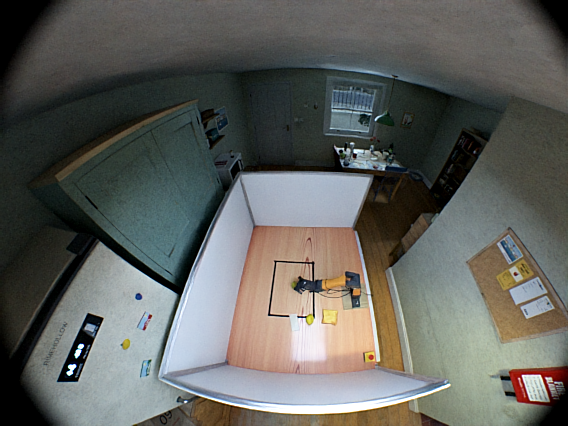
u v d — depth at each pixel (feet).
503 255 1.735
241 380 1.848
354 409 0.985
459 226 2.989
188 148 2.991
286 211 5.210
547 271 0.911
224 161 6.340
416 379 1.405
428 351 3.100
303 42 1.911
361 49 2.034
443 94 7.587
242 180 4.336
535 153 1.118
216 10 0.663
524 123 1.197
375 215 9.276
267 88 9.030
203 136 3.441
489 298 1.853
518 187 1.495
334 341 3.175
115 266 1.105
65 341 0.454
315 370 2.716
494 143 1.886
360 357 2.839
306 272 4.539
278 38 1.650
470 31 0.478
